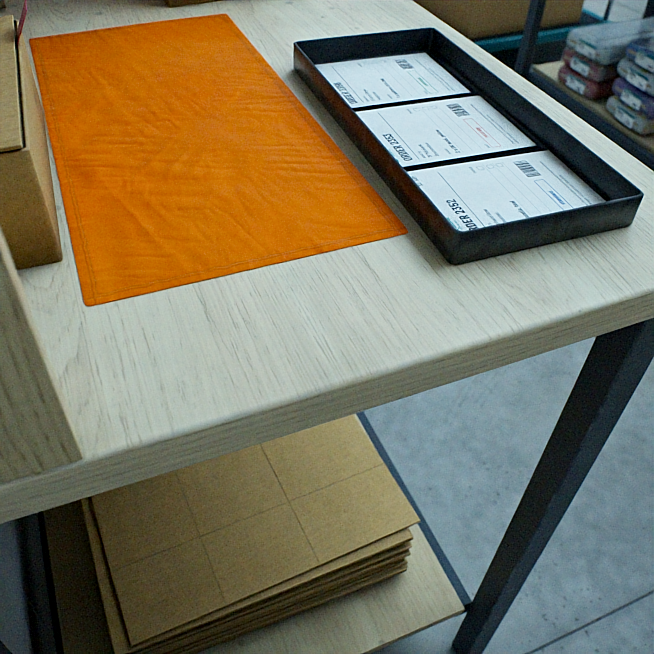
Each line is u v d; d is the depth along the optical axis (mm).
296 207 523
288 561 931
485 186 545
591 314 455
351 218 514
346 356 411
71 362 400
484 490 1379
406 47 740
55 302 437
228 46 749
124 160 565
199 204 521
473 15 2647
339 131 615
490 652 1143
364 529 971
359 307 443
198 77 688
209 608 879
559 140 579
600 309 456
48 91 657
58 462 344
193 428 369
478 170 562
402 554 986
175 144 587
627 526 1327
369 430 1261
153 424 369
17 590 954
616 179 525
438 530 1310
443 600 1009
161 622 863
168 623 863
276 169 562
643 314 486
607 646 1154
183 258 473
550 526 798
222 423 375
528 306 450
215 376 396
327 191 540
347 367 404
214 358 406
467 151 585
